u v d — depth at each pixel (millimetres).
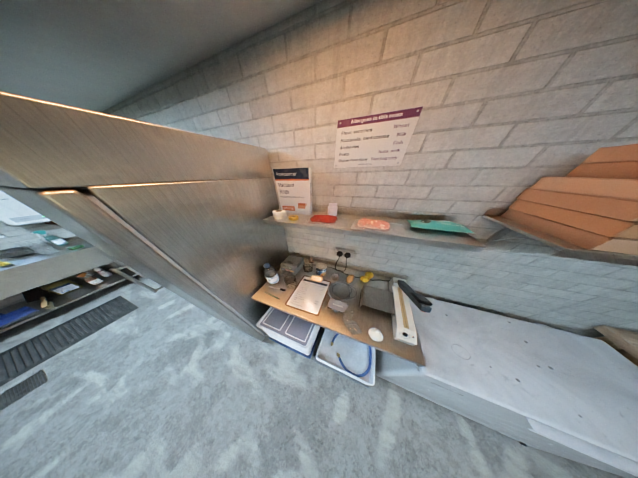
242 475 715
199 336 1342
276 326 905
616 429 428
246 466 736
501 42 333
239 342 1285
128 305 1682
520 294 746
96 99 826
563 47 312
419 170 551
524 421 509
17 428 867
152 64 582
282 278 1029
